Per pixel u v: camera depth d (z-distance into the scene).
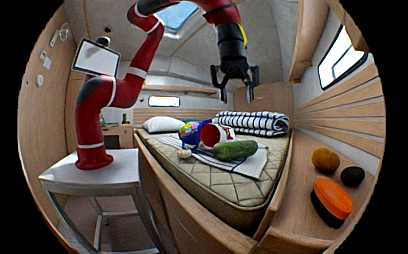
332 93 0.283
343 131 0.206
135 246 0.330
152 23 0.340
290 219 0.082
